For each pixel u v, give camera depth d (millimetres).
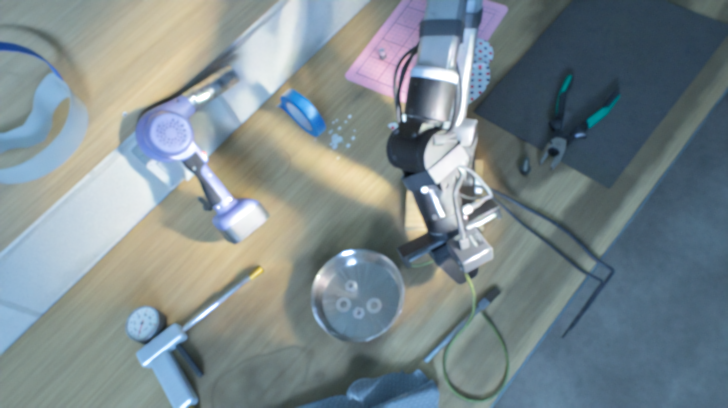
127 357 866
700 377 1495
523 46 1007
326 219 915
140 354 836
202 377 827
